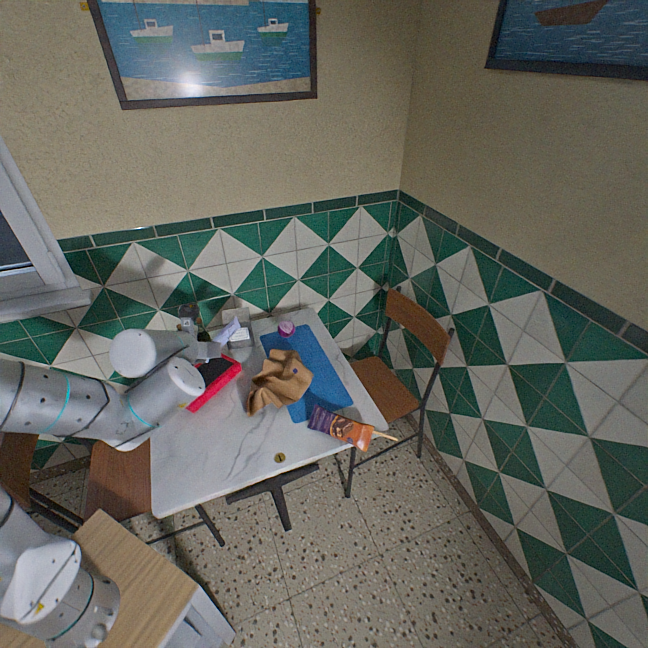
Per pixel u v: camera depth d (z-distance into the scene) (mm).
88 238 1183
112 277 1287
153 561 937
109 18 898
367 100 1260
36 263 1179
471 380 1377
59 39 893
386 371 1678
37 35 875
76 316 1321
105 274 1271
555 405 1042
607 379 880
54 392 558
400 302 1531
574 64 764
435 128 1228
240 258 1434
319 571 1430
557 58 800
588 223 833
